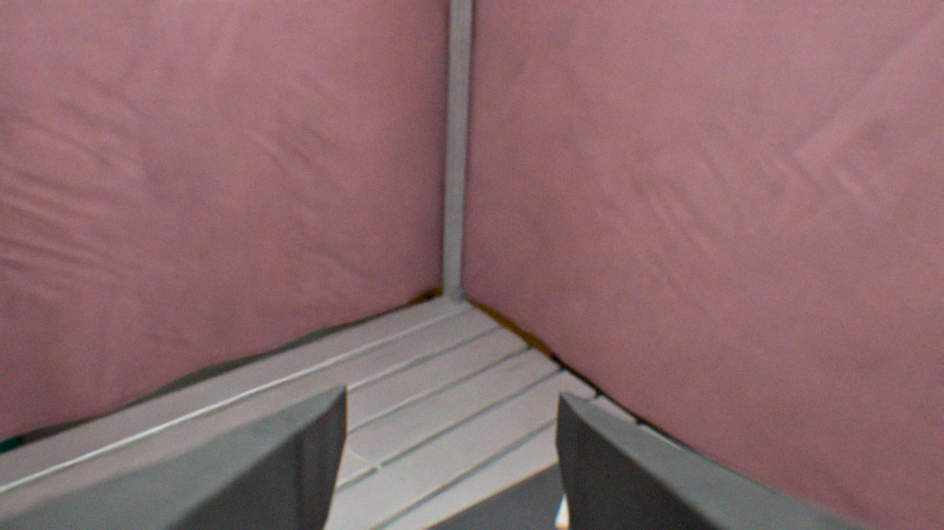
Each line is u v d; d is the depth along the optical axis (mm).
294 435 71
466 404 648
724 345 540
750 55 452
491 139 734
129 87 521
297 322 740
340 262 739
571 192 646
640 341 613
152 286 605
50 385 570
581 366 704
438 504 524
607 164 591
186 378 1713
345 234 724
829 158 432
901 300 422
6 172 477
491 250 800
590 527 79
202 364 684
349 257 742
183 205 593
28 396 565
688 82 495
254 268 662
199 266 630
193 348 667
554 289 716
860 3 391
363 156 693
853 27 397
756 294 503
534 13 626
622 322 627
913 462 439
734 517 52
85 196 527
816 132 433
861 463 475
